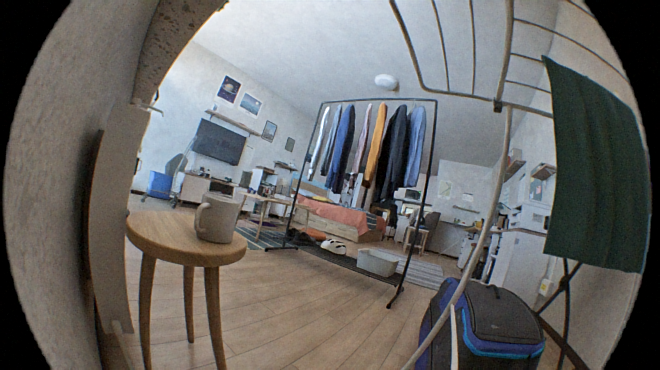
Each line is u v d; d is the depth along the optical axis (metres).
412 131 1.377
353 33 1.831
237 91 3.105
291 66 2.778
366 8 1.397
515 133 2.361
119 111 0.198
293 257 1.822
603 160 0.077
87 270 0.228
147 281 0.251
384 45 1.903
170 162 2.015
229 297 0.815
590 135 0.100
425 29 1.432
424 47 1.705
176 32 0.264
